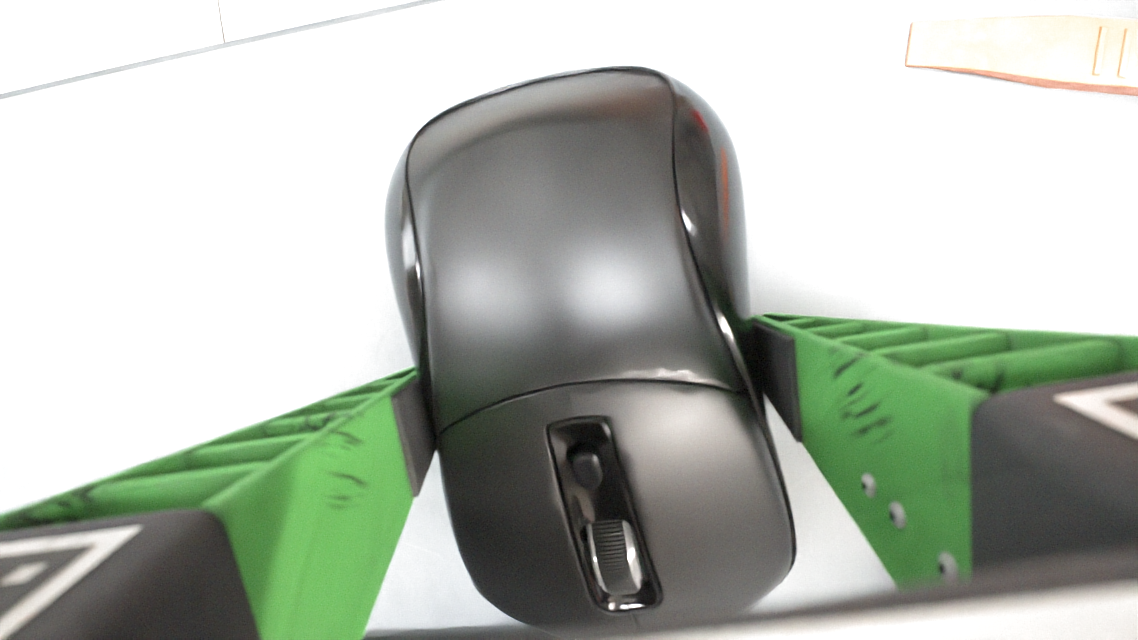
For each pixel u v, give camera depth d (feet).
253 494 0.181
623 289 0.281
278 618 0.184
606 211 0.281
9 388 0.483
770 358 0.335
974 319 0.383
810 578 0.411
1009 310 0.380
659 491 0.308
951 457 0.171
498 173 0.291
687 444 0.299
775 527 0.338
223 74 0.435
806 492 0.407
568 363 0.286
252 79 0.433
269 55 0.429
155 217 0.452
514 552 0.341
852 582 0.408
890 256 0.387
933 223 0.382
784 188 0.392
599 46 0.399
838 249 0.391
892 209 0.384
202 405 0.461
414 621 0.453
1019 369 0.193
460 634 0.449
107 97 0.449
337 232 0.434
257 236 0.442
